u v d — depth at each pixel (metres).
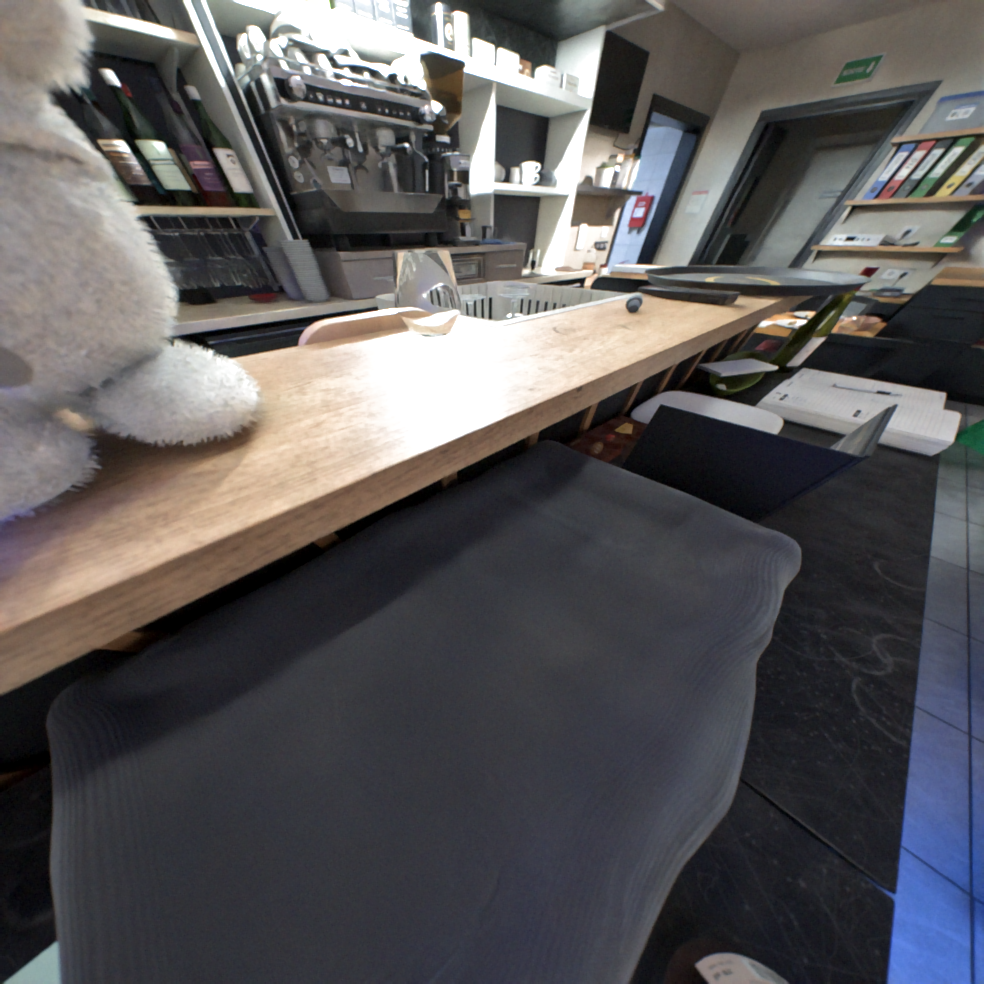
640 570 0.299
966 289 2.139
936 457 0.593
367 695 0.221
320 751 0.199
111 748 0.184
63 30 0.103
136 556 0.135
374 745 0.200
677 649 0.235
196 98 0.957
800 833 0.229
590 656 0.239
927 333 2.362
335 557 0.295
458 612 0.270
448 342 0.385
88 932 0.135
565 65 1.637
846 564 0.409
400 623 0.265
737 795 0.244
